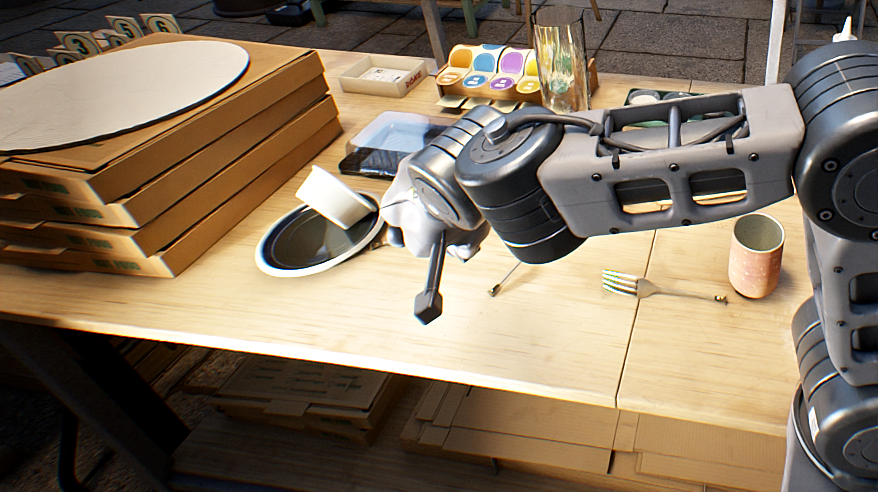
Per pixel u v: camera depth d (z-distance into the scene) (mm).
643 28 3432
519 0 3521
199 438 1079
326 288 705
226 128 773
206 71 820
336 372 1092
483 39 3289
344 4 3766
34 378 1399
